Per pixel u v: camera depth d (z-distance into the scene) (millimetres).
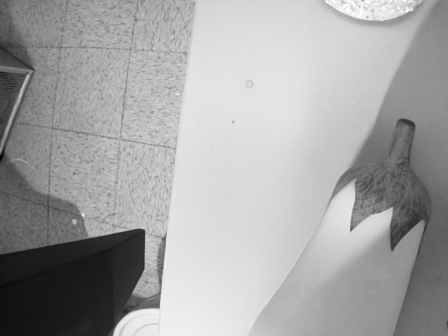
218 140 225
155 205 1250
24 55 1350
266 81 212
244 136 220
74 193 1344
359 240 158
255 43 212
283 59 208
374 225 156
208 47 220
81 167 1321
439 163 189
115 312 70
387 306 154
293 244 219
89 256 60
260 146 218
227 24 215
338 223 168
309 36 202
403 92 191
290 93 209
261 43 211
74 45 1275
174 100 1187
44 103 1341
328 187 209
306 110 208
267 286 227
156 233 1262
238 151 222
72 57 1282
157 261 1274
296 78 207
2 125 1376
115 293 69
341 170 206
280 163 216
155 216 1255
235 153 223
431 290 197
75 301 58
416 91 188
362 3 170
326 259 166
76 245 63
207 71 222
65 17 1276
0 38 1382
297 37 204
